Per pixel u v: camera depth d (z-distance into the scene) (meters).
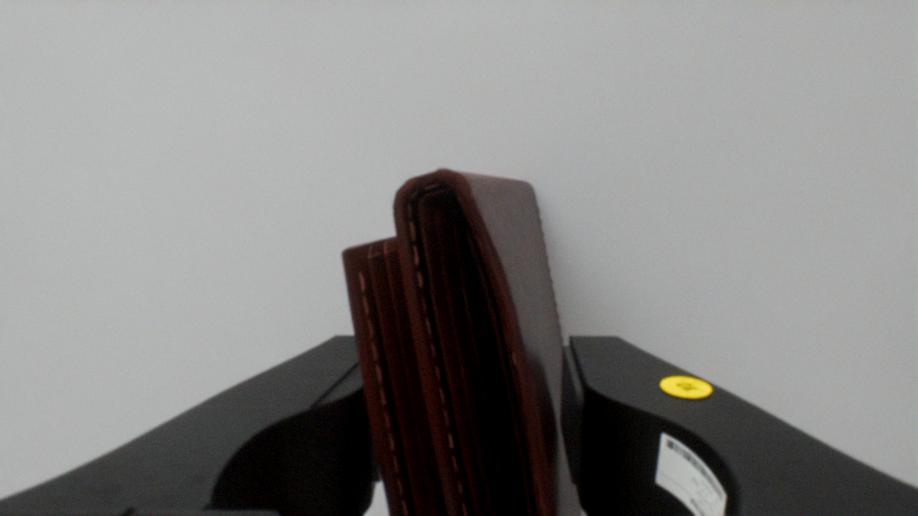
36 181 0.229
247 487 0.091
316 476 0.102
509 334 0.097
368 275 0.106
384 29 0.205
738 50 0.189
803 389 0.195
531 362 0.103
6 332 0.237
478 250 0.112
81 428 0.235
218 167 0.218
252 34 0.212
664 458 0.096
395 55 0.205
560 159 0.200
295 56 0.210
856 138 0.186
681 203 0.195
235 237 0.219
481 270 0.109
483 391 0.119
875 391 0.192
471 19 0.200
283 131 0.213
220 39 0.214
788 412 0.196
